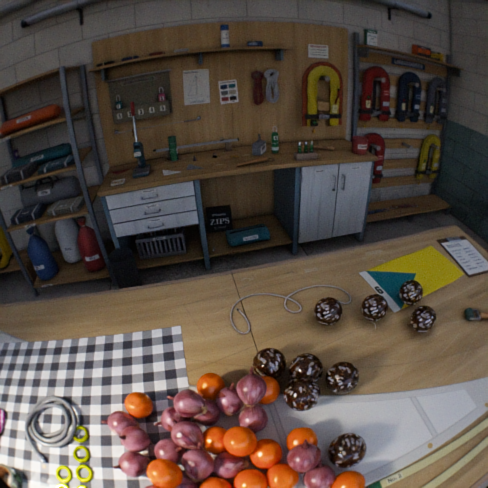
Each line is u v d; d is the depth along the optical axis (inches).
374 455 23.64
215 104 93.02
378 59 94.23
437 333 36.36
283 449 25.80
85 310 43.46
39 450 22.39
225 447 23.28
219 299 45.65
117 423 25.44
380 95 101.42
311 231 102.14
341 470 22.85
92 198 87.54
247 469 22.33
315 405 30.11
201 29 78.17
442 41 93.59
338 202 98.53
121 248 89.08
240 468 22.37
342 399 30.37
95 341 38.22
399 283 46.03
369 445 24.81
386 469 21.83
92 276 92.31
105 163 94.58
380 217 116.74
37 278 91.11
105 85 80.09
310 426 27.90
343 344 37.23
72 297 45.94
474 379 28.51
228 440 23.08
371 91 98.88
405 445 23.78
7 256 92.09
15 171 68.94
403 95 101.94
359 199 99.99
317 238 104.39
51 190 84.12
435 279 45.88
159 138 94.51
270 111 98.47
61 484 19.17
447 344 34.39
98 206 101.86
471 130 102.13
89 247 88.77
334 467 23.29
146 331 40.25
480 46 78.74
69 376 32.64
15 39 60.39
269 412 29.83
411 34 90.69
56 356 35.17
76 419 26.77
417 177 126.02
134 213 83.63
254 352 37.22
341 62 93.19
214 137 99.04
